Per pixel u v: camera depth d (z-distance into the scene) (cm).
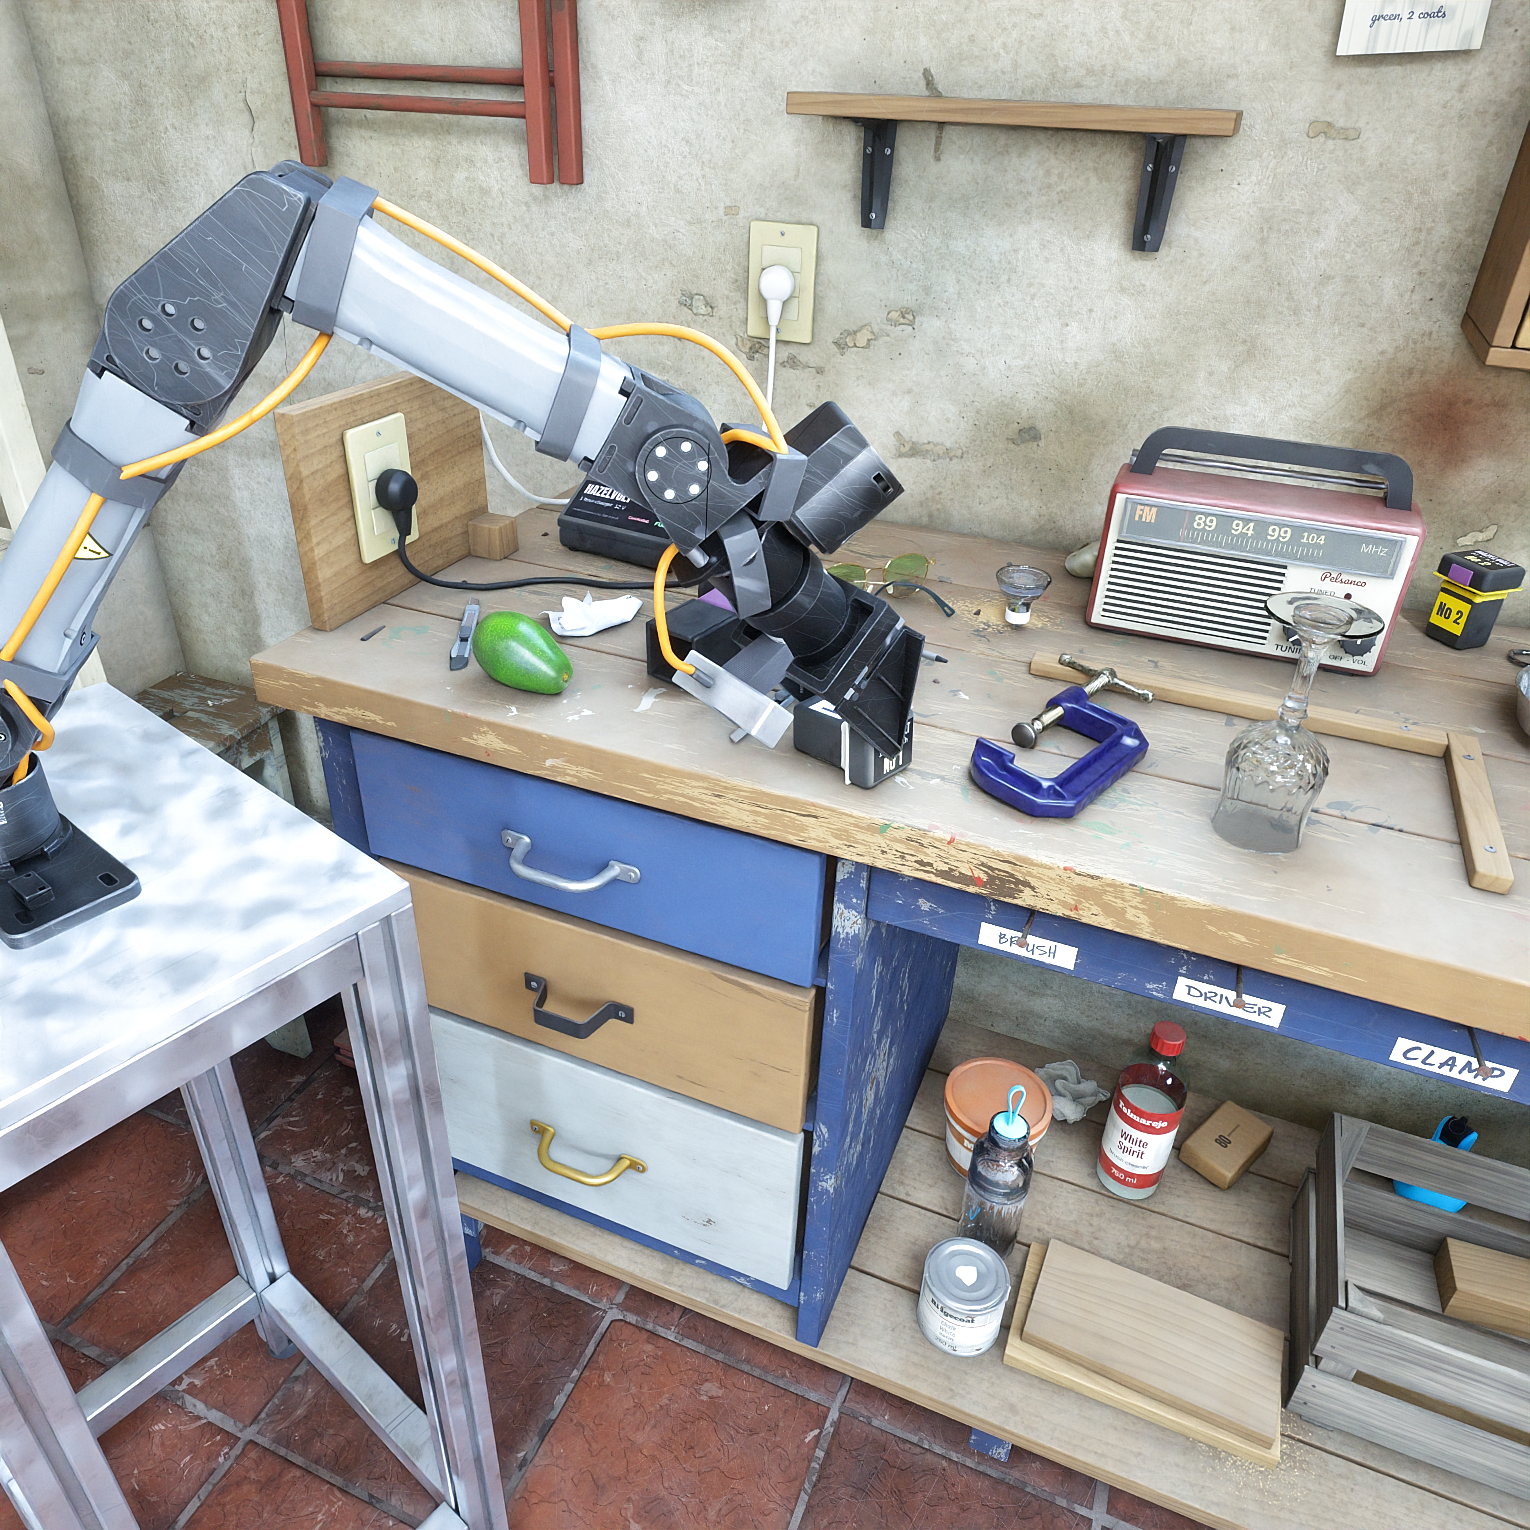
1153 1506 123.6
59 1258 144.4
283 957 66.1
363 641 99.0
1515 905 72.1
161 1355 120.0
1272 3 96.6
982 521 127.3
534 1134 115.0
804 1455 126.9
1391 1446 108.6
